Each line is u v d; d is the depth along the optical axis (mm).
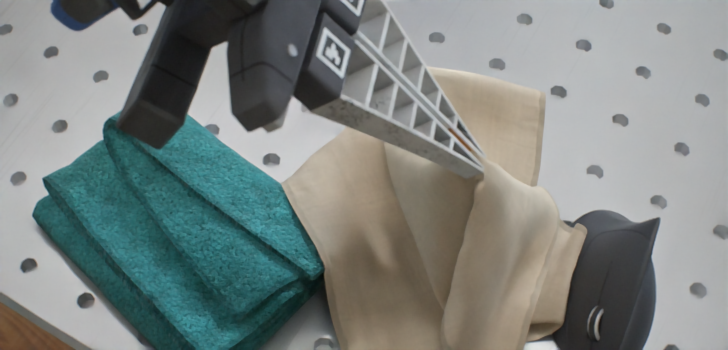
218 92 763
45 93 761
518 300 663
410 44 550
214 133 758
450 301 627
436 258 627
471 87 752
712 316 674
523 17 811
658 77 778
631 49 792
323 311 673
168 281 653
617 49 791
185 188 688
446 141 559
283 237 670
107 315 668
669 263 695
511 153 736
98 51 782
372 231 696
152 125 498
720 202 721
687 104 765
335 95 491
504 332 656
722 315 674
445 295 642
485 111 750
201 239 667
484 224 592
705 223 711
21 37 790
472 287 611
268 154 737
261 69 456
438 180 596
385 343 660
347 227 687
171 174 692
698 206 719
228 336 634
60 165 728
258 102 452
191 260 659
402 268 689
